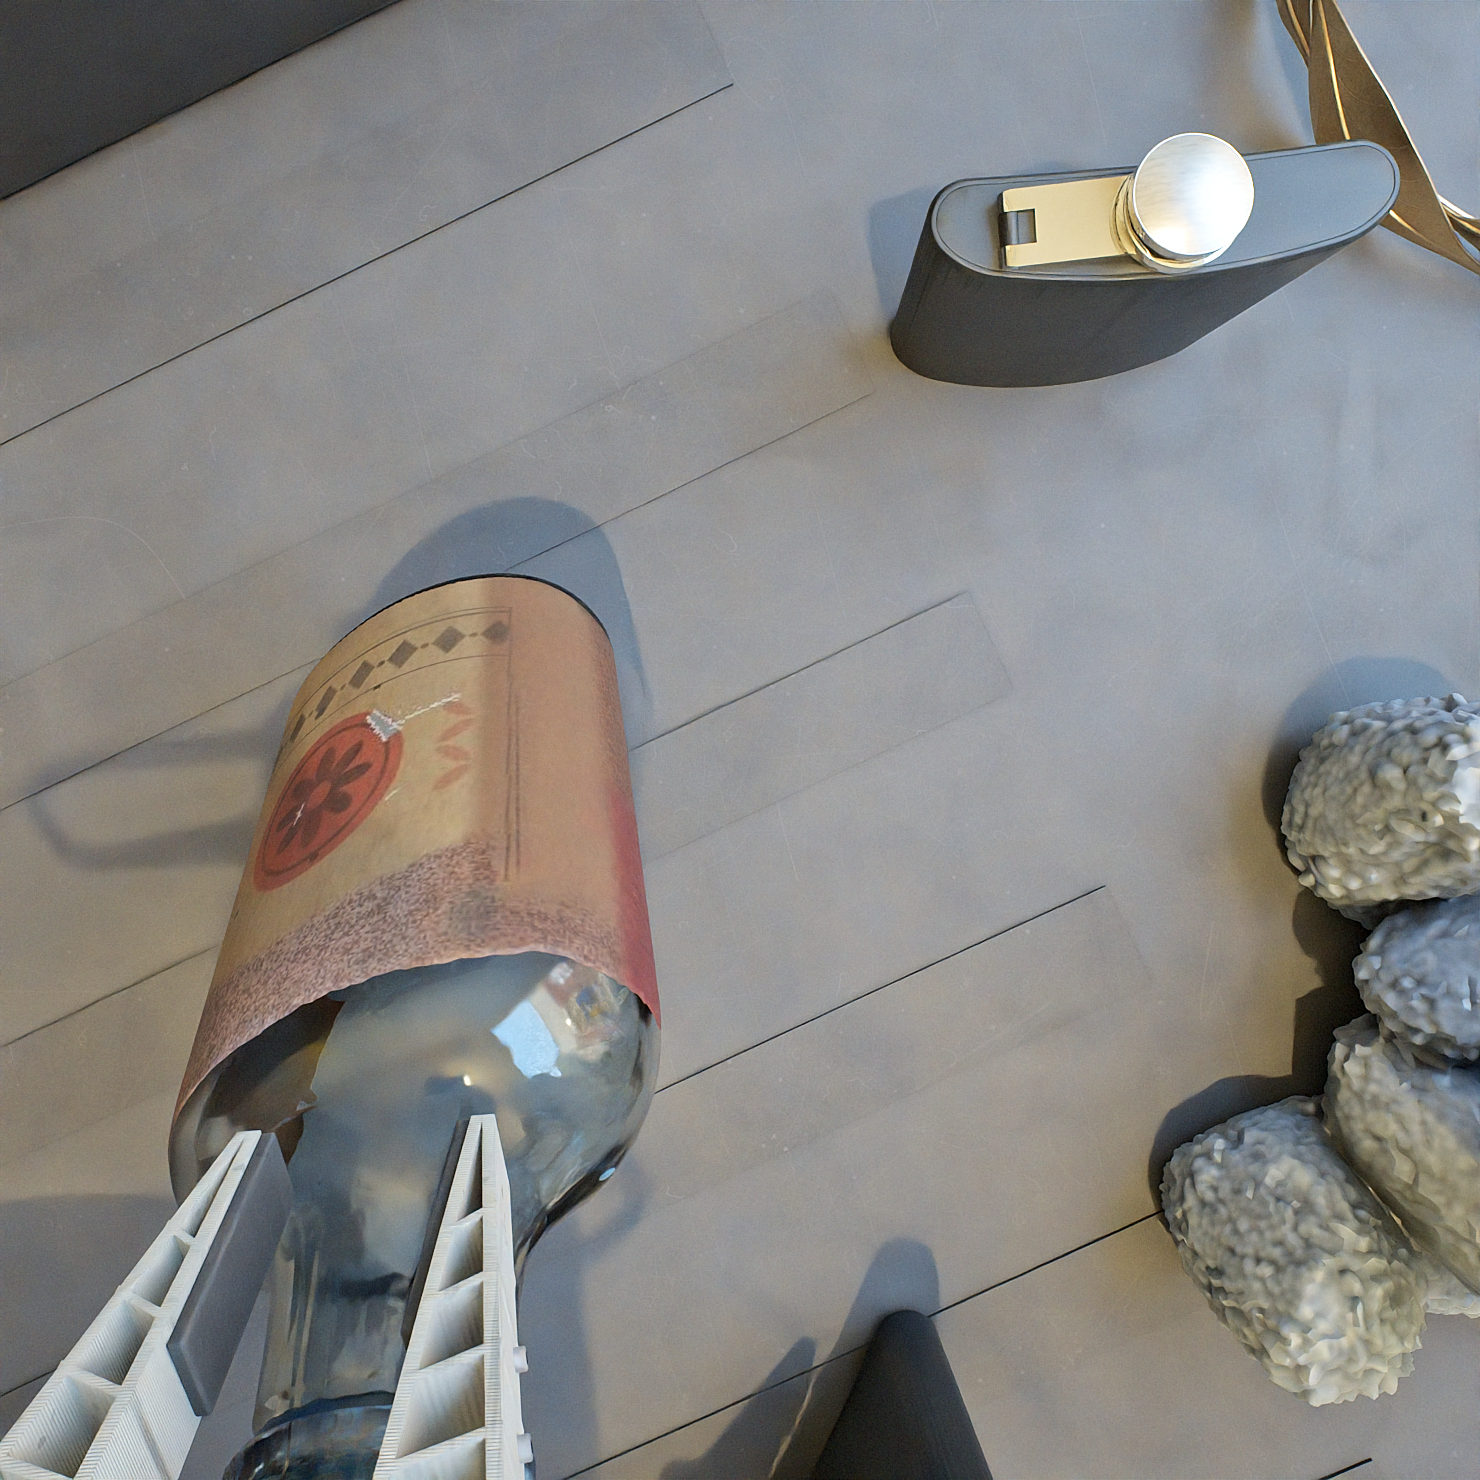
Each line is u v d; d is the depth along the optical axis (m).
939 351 0.311
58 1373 0.131
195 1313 0.138
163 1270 0.146
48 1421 0.128
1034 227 0.247
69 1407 0.131
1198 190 0.234
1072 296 0.258
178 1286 0.140
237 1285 0.149
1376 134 0.310
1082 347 0.299
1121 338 0.294
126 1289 0.140
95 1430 0.134
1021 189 0.245
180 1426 0.137
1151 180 0.235
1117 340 0.296
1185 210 0.234
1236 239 0.249
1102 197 0.244
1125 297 0.260
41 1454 0.127
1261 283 0.266
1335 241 0.249
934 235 0.250
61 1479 0.120
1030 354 0.305
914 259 0.275
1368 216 0.249
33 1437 0.126
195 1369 0.137
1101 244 0.245
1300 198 0.249
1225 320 0.304
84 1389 0.130
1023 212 0.250
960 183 0.250
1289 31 0.325
